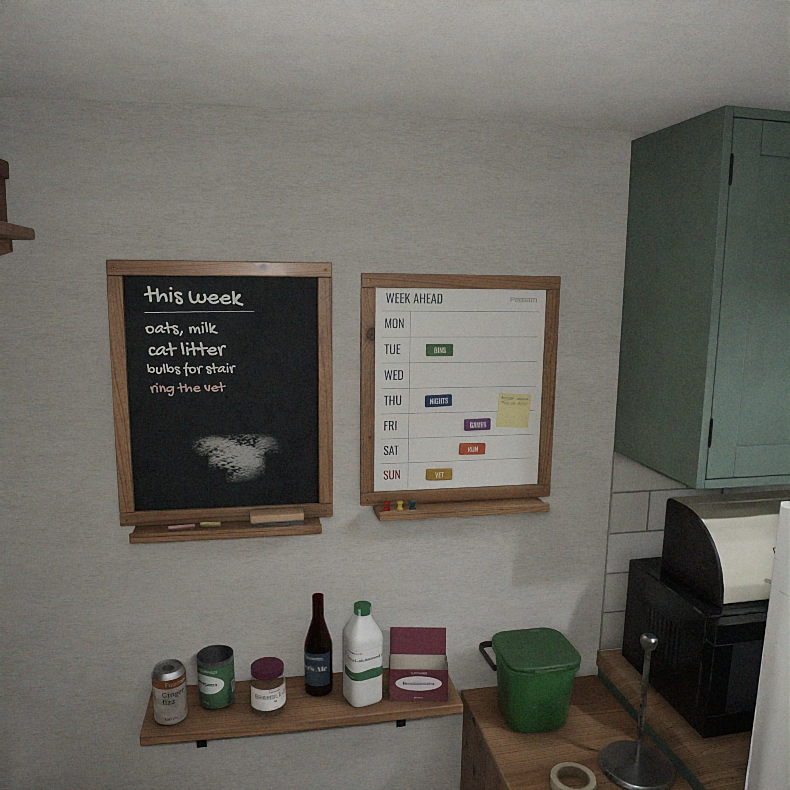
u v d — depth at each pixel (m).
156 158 1.303
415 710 1.410
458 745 1.640
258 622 1.492
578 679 1.628
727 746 1.304
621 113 1.327
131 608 1.432
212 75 1.117
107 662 1.441
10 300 1.292
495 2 0.814
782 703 0.872
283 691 1.390
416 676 1.429
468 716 1.553
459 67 1.066
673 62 1.016
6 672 1.403
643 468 1.605
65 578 1.396
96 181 1.289
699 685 1.323
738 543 1.375
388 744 1.602
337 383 1.441
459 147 1.411
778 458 1.306
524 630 1.533
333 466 1.468
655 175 1.391
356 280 1.414
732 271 1.222
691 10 0.820
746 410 1.281
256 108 1.323
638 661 1.544
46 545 1.378
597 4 0.812
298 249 1.382
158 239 1.327
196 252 1.345
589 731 1.432
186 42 0.960
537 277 1.470
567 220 1.481
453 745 1.637
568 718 1.477
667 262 1.358
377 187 1.392
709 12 0.824
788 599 0.861
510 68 1.066
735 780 1.210
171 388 1.369
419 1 0.815
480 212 1.442
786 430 1.306
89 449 1.365
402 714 1.406
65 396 1.340
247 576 1.470
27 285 1.294
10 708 1.416
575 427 1.563
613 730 1.435
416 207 1.414
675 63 1.020
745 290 1.234
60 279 1.304
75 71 1.089
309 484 1.456
